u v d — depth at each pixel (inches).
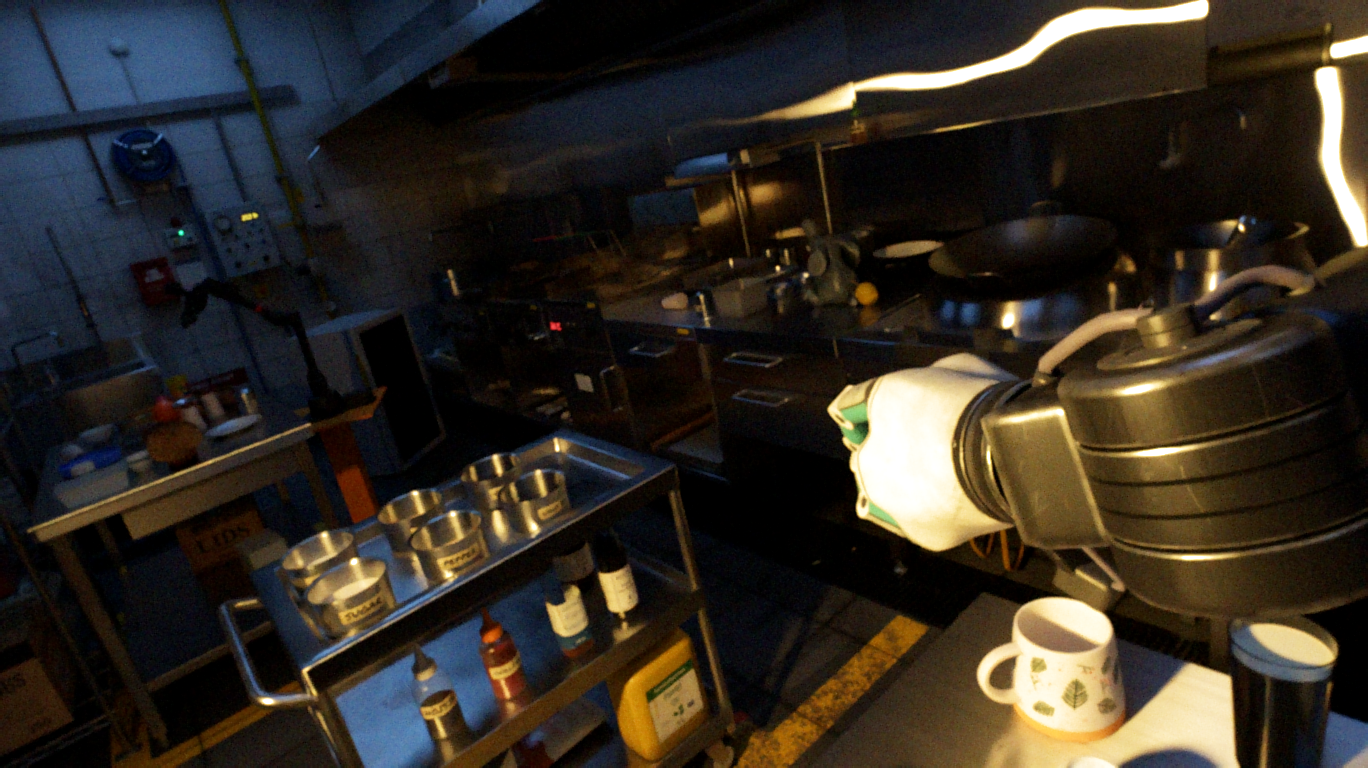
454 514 53.50
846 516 103.73
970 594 83.23
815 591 88.94
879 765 27.10
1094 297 68.64
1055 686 25.89
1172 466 7.40
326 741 51.39
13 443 141.96
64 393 145.68
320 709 42.00
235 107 183.03
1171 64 78.75
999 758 26.27
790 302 98.49
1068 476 9.57
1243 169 73.46
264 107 187.11
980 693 29.28
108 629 81.45
